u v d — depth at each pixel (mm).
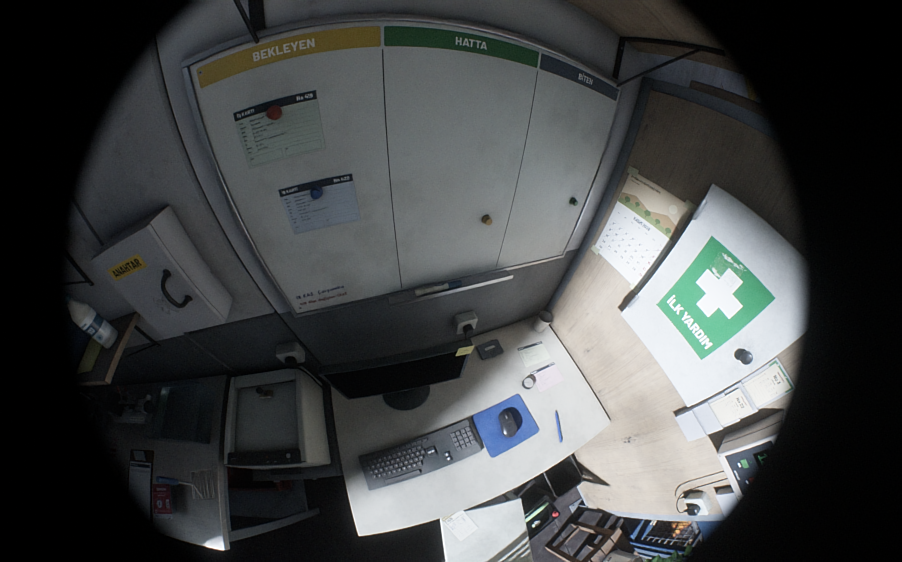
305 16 158
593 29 237
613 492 626
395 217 467
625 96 374
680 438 384
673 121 311
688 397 320
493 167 449
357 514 488
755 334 168
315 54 203
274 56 179
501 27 240
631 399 619
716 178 259
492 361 946
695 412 341
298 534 707
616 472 638
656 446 472
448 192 463
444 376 741
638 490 494
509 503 703
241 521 646
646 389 555
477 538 589
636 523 526
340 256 488
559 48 277
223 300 415
